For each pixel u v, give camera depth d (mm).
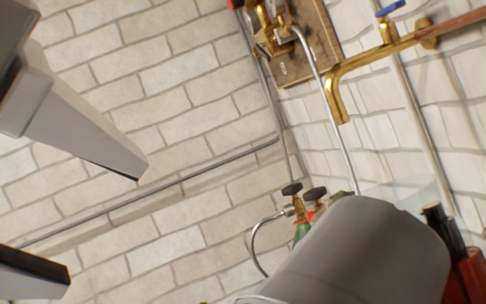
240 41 2272
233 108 2270
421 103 1312
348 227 478
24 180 2181
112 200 2218
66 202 2199
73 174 2201
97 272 2213
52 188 2193
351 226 477
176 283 2248
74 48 2199
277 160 2291
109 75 2215
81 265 2206
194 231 2255
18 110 265
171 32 2241
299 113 2127
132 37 2224
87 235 2208
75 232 2203
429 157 1324
